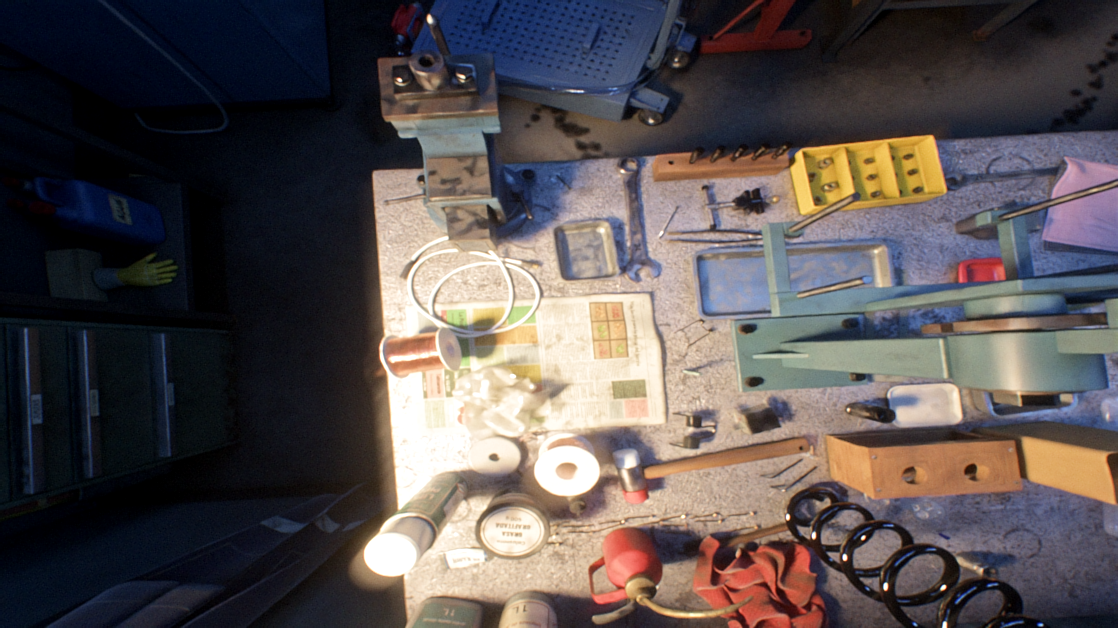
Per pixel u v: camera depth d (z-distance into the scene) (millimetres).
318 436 1497
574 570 596
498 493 567
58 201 1088
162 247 1327
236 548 963
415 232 620
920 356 363
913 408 605
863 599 594
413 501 487
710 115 1551
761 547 579
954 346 325
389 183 623
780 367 598
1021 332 285
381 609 721
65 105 1403
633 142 1547
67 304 998
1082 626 572
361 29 1568
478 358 610
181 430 1265
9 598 826
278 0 1200
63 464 965
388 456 1493
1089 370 271
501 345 608
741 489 601
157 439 1189
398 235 619
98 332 1065
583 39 1381
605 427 606
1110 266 330
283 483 1489
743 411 591
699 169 589
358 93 1556
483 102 429
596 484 600
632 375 608
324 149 1546
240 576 806
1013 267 411
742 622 562
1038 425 586
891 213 620
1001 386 294
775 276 406
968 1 1379
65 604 793
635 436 605
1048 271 616
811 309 405
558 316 607
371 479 1489
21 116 958
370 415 1500
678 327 613
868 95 1554
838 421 606
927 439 591
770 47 1548
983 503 600
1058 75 1557
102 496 1285
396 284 616
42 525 1227
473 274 617
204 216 1535
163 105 1450
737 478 602
